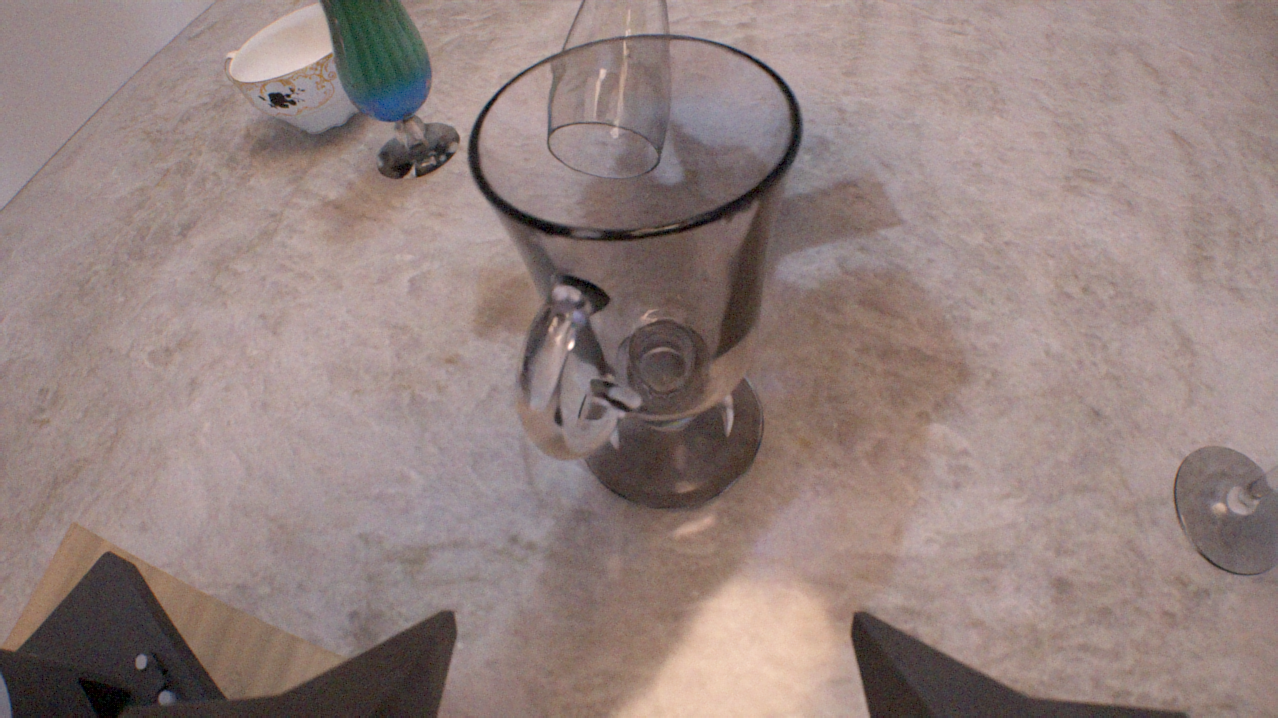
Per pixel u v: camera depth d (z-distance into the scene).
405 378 0.297
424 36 0.475
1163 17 0.432
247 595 0.245
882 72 0.394
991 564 0.226
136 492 0.276
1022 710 0.084
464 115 0.406
